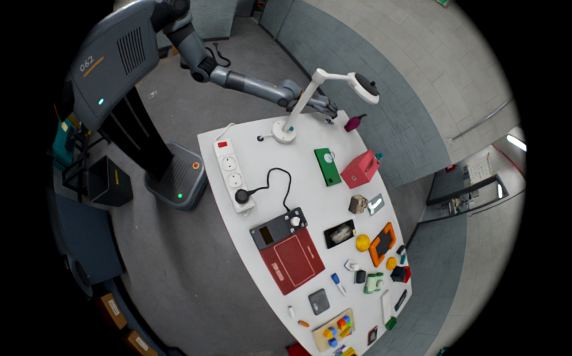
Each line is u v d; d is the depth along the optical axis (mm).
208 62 393
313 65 1965
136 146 466
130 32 84
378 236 558
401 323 581
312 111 1888
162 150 720
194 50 313
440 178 2909
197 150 1201
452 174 2454
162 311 568
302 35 1826
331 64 1697
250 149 490
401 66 959
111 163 575
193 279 832
